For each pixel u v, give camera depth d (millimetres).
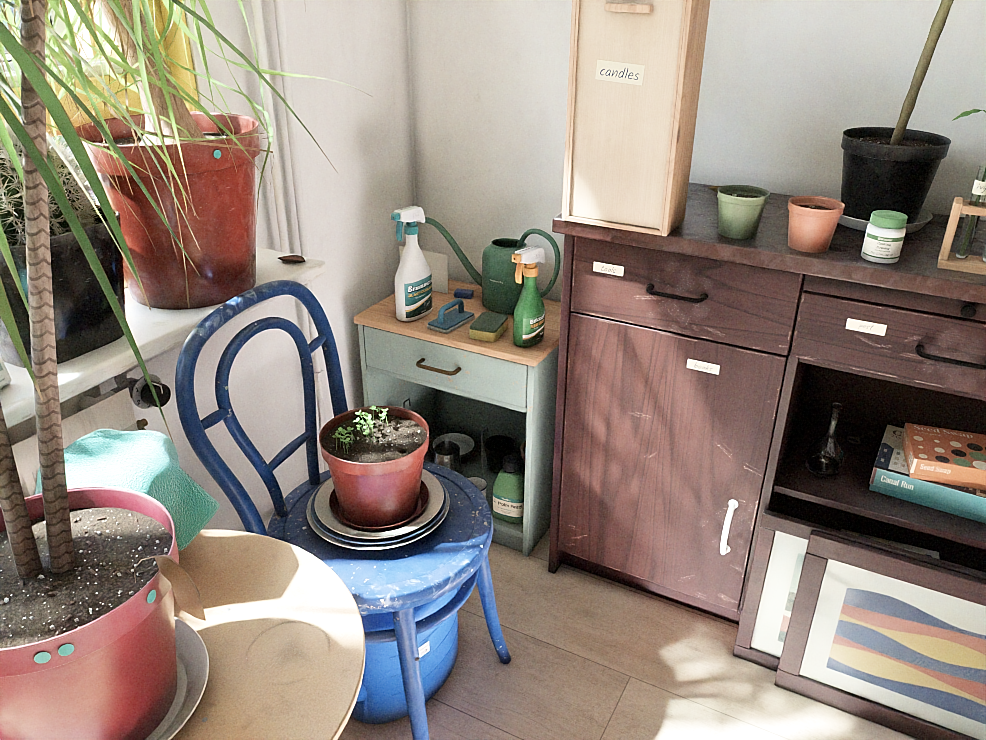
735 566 1709
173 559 792
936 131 1540
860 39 1538
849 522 1931
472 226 2122
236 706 905
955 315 1308
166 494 998
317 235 1848
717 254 1412
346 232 1941
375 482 1302
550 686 1663
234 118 1404
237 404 1737
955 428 1726
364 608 1248
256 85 1583
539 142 1935
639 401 1656
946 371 1349
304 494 1478
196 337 1211
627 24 1327
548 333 1878
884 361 1390
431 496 1430
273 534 1373
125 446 1026
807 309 1417
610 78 1376
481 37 1897
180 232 1216
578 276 1606
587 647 1757
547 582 1939
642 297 1558
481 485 2110
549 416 1932
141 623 789
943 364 1347
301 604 1048
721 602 1765
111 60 1069
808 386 1842
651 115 1368
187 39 1421
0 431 748
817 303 1404
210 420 1231
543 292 1943
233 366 1700
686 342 1553
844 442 1754
